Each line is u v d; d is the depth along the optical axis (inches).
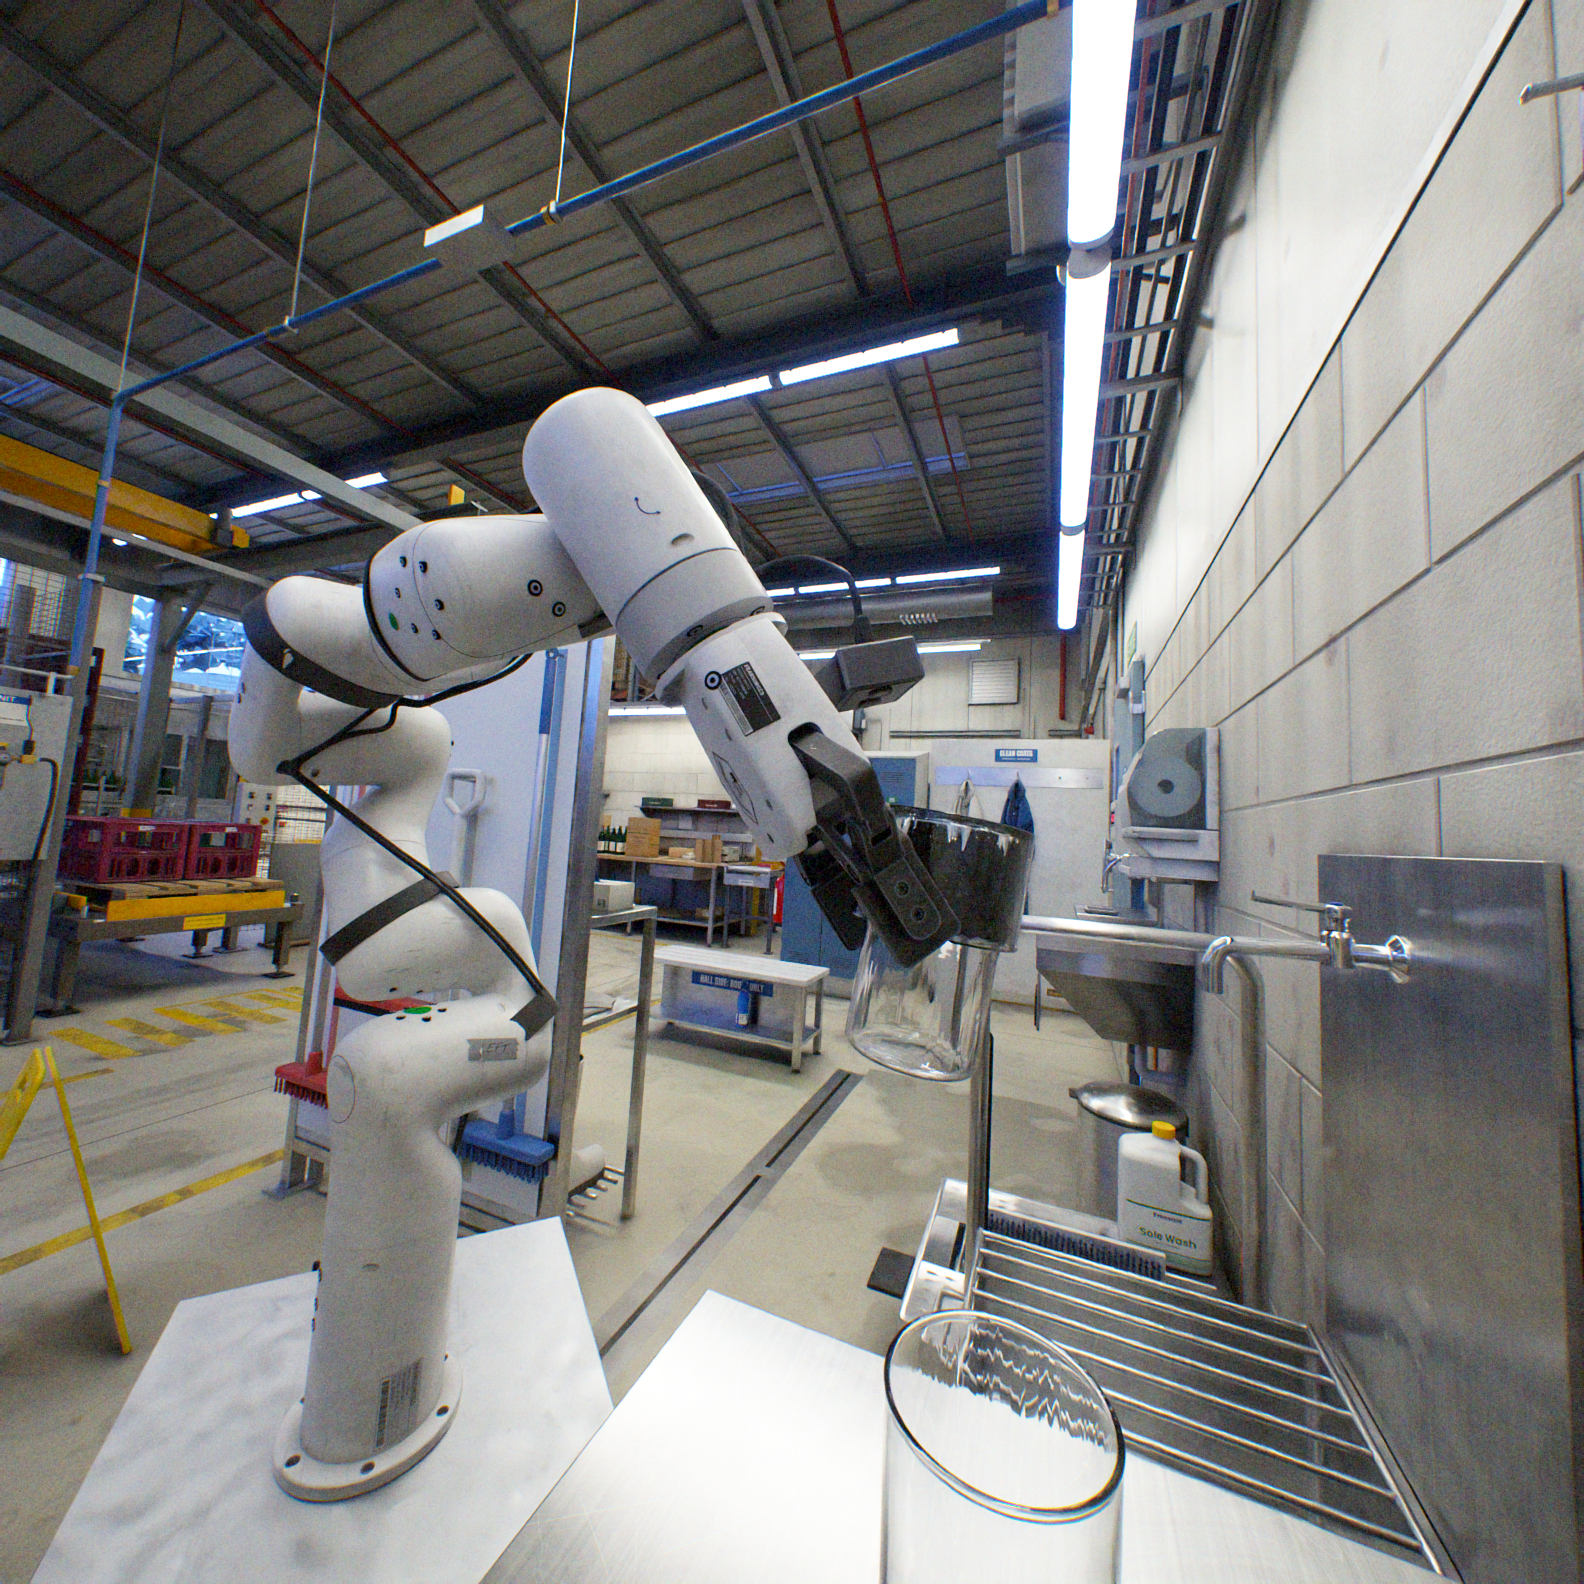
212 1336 22.37
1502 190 24.47
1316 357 41.67
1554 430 21.66
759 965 134.06
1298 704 43.98
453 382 253.88
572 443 11.48
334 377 260.04
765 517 353.13
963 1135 100.61
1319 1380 32.81
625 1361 54.94
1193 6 51.26
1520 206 23.49
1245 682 56.47
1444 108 28.35
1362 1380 32.19
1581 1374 19.47
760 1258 69.08
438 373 247.71
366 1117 18.44
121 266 204.39
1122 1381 39.59
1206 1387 37.96
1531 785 22.38
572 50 82.16
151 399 137.11
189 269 209.05
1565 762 20.91
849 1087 116.90
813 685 10.86
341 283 212.75
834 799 11.12
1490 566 24.73
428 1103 19.31
